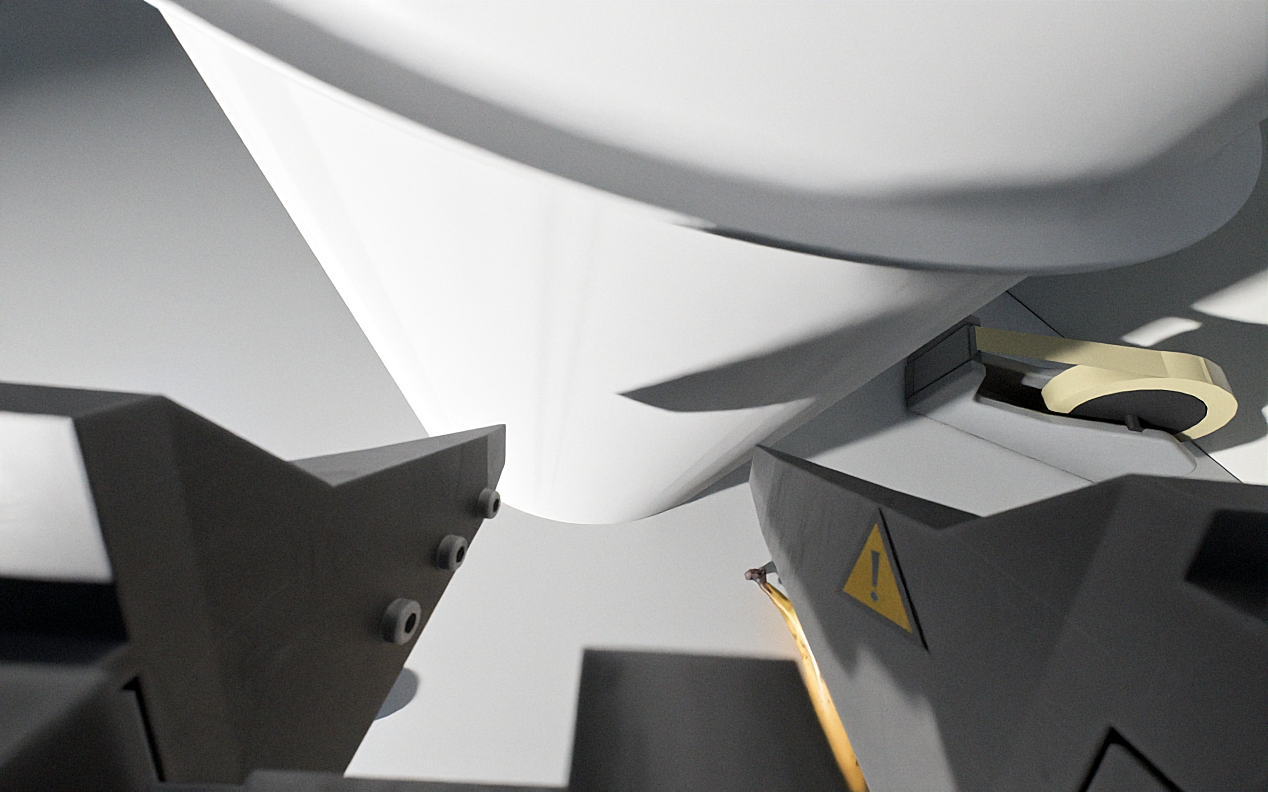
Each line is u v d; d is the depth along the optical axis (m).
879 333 0.101
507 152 0.050
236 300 0.316
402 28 0.052
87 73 0.374
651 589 0.290
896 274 0.079
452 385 0.148
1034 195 0.065
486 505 0.093
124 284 0.305
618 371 0.109
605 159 0.053
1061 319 0.486
